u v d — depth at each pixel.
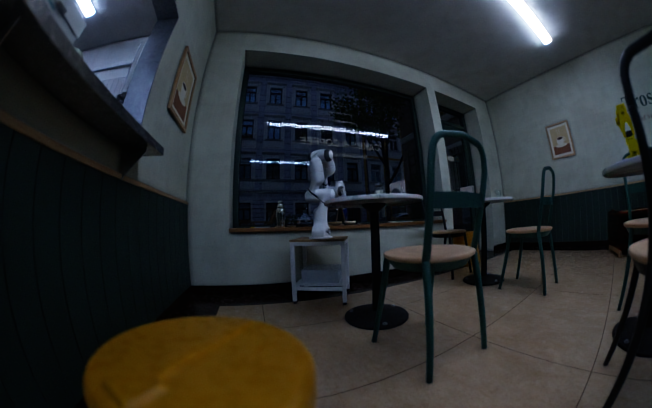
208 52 1.775
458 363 0.647
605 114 1.311
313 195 1.754
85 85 0.262
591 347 0.344
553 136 2.232
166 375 0.168
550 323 0.662
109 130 0.495
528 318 0.800
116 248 0.604
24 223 0.160
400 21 1.921
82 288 0.360
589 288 0.773
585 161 1.759
